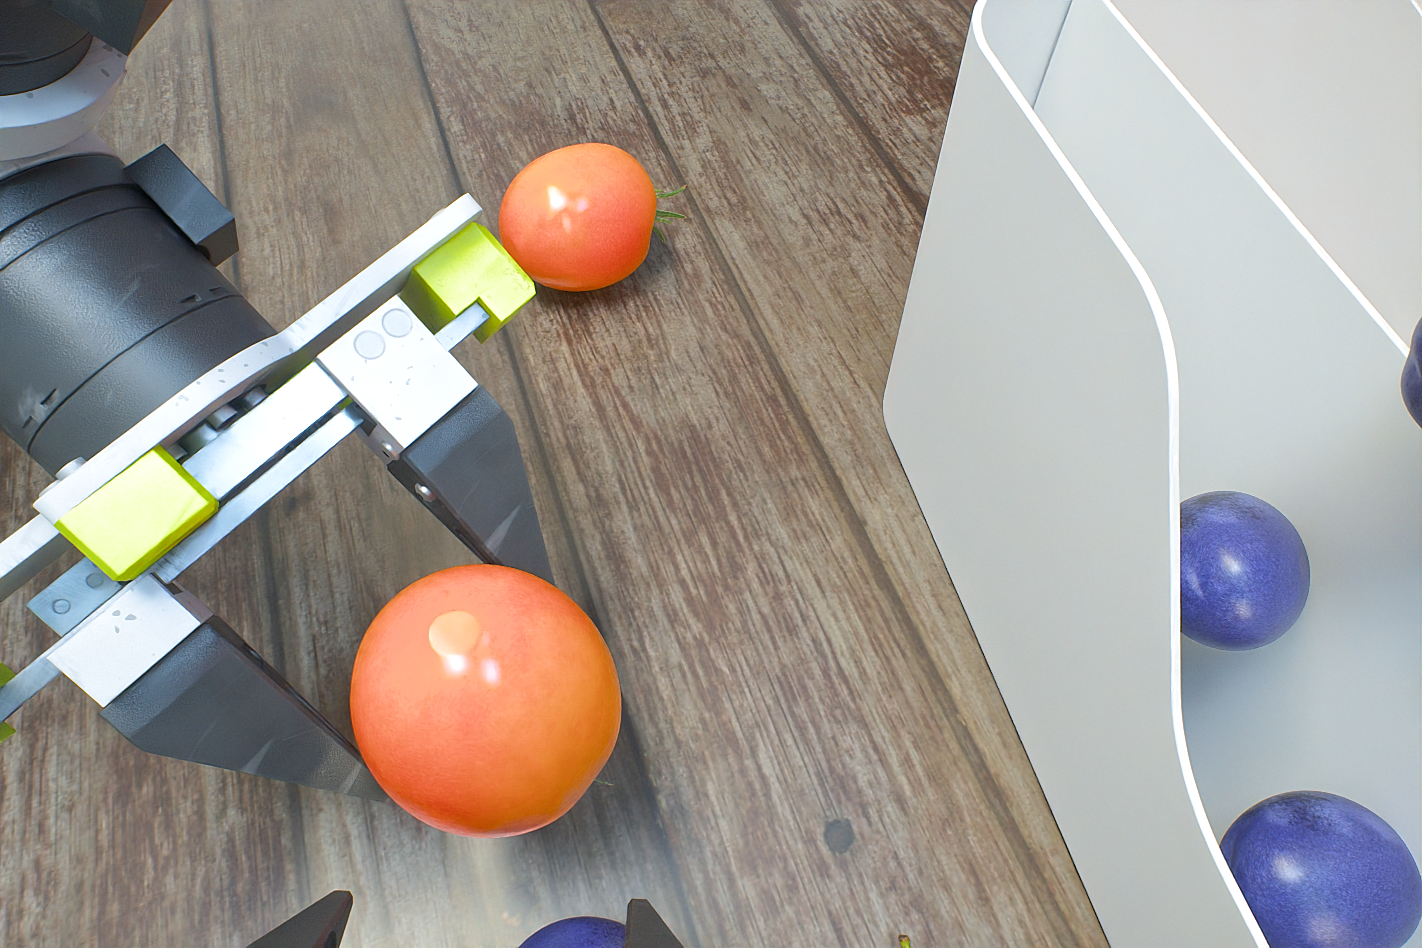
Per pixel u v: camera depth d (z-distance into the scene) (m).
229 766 0.202
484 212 0.442
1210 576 0.206
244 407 0.220
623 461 0.366
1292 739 0.239
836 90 0.507
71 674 0.179
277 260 0.419
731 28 0.536
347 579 0.333
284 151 0.460
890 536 0.352
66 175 0.180
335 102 0.483
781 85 0.507
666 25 0.535
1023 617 0.284
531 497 0.236
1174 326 0.254
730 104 0.496
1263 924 0.207
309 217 0.435
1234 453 0.241
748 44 0.528
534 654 0.191
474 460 0.226
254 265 0.416
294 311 0.402
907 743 0.308
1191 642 0.272
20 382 0.177
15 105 0.160
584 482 0.359
